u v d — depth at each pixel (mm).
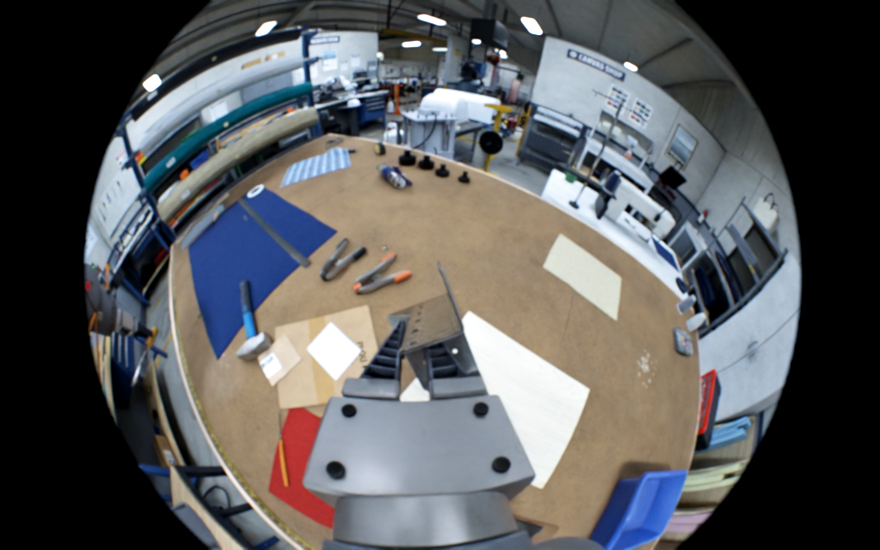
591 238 777
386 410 67
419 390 392
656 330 517
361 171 910
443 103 1996
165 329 754
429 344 109
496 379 417
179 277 428
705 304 932
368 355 427
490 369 430
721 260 783
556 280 610
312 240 615
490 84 4852
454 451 52
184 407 488
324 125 2997
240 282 484
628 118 1642
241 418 264
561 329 509
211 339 351
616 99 1560
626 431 317
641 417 332
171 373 571
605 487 223
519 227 744
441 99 1981
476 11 3113
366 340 447
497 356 450
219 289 452
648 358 450
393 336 139
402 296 530
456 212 755
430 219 717
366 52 2413
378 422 61
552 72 1849
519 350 461
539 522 197
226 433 218
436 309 168
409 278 564
